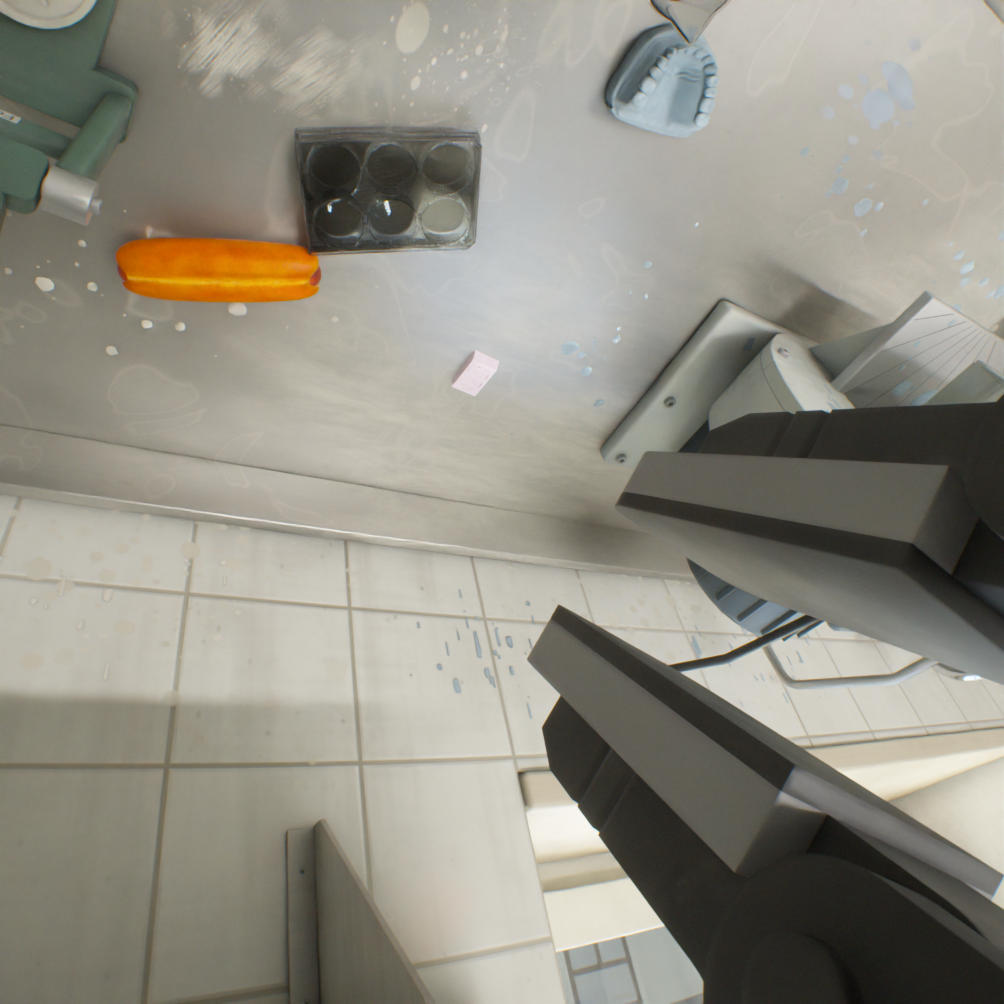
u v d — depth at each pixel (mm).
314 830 449
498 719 591
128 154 394
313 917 411
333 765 493
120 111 339
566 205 483
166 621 507
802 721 786
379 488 701
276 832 441
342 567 626
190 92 374
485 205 471
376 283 505
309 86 385
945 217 552
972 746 916
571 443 703
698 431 689
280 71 376
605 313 572
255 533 606
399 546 673
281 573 589
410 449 662
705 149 466
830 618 58
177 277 435
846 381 529
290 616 564
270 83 380
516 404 640
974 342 519
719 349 602
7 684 422
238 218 442
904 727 880
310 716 511
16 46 323
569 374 622
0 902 345
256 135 402
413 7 362
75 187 277
